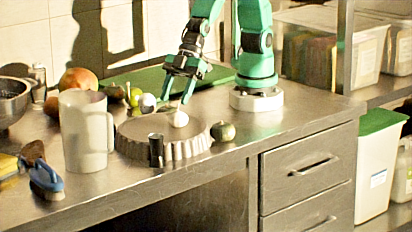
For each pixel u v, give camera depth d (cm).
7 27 294.5
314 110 281.2
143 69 322.3
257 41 275.6
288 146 266.7
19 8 295.8
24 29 299.1
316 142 275.5
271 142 260.6
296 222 278.5
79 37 315.2
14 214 211.8
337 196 290.0
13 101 253.8
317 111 280.2
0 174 230.8
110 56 326.7
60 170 237.3
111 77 318.5
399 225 347.6
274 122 271.1
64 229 219.9
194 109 283.7
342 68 299.3
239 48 283.9
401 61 338.7
